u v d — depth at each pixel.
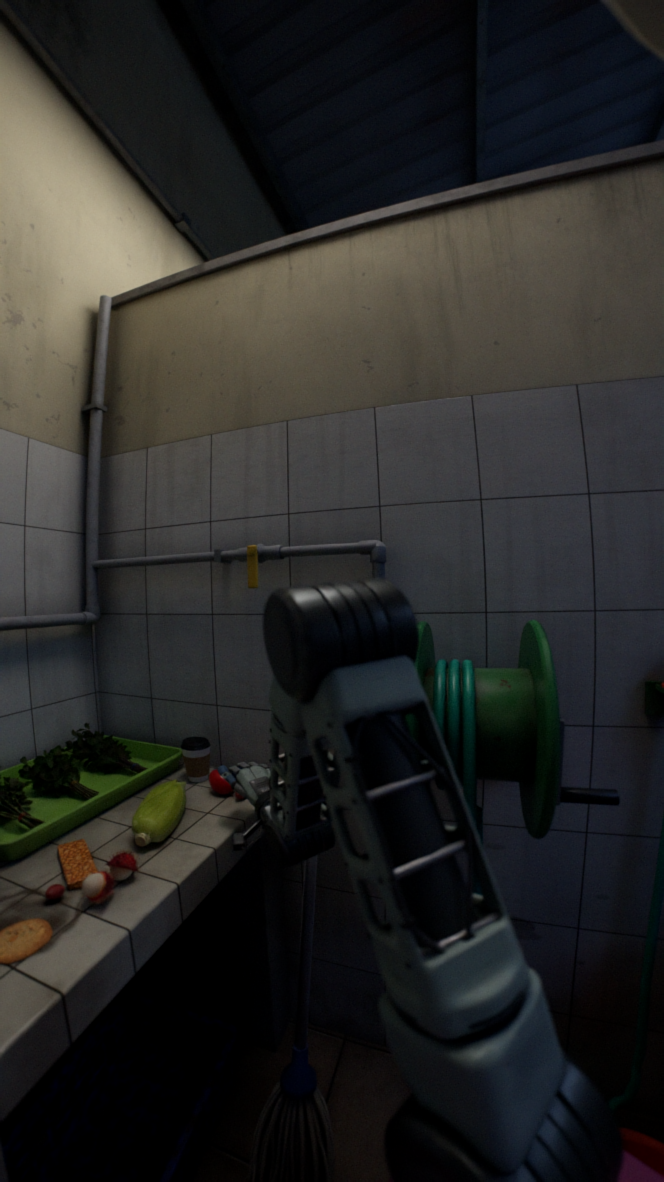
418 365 0.856
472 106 1.909
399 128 1.989
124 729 1.105
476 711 0.550
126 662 1.098
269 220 2.252
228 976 0.894
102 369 1.085
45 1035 0.344
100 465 1.133
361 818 0.285
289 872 0.948
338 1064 0.828
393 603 0.356
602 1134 0.224
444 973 0.239
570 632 0.760
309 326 0.937
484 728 0.537
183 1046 0.823
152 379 1.086
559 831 0.758
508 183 0.773
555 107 1.966
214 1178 0.617
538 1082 0.225
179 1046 0.867
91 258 1.088
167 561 0.993
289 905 0.949
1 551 0.882
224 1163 0.640
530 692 0.547
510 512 0.795
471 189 0.799
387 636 0.342
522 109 1.968
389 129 1.986
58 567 1.028
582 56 1.730
